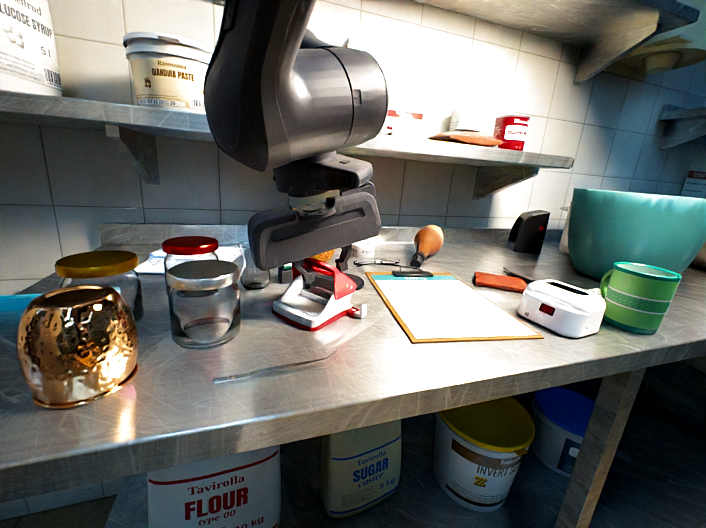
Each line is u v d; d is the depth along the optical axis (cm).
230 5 20.4
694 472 105.7
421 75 100.4
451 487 90.0
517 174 99.5
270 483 72.2
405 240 111.7
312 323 46.7
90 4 71.7
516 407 93.9
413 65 98.7
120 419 28.8
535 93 115.6
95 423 28.2
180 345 40.9
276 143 25.3
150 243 86.2
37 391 28.6
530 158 86.2
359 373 37.9
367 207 46.2
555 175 129.3
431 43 98.6
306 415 31.7
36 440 26.2
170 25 77.2
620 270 54.9
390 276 73.2
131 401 31.0
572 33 105.4
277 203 96.9
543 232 108.3
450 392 37.4
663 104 137.9
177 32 78.0
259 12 18.7
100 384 30.4
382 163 104.2
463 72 104.6
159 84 60.7
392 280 70.5
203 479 65.1
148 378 34.4
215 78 23.7
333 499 80.8
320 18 87.1
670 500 95.4
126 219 85.3
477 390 38.9
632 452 111.9
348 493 80.6
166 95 61.4
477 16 99.0
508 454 79.8
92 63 74.5
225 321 47.9
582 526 64.3
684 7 90.3
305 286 56.8
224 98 23.6
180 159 85.5
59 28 71.2
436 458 95.7
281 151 26.4
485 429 84.7
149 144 78.5
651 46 106.3
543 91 116.5
